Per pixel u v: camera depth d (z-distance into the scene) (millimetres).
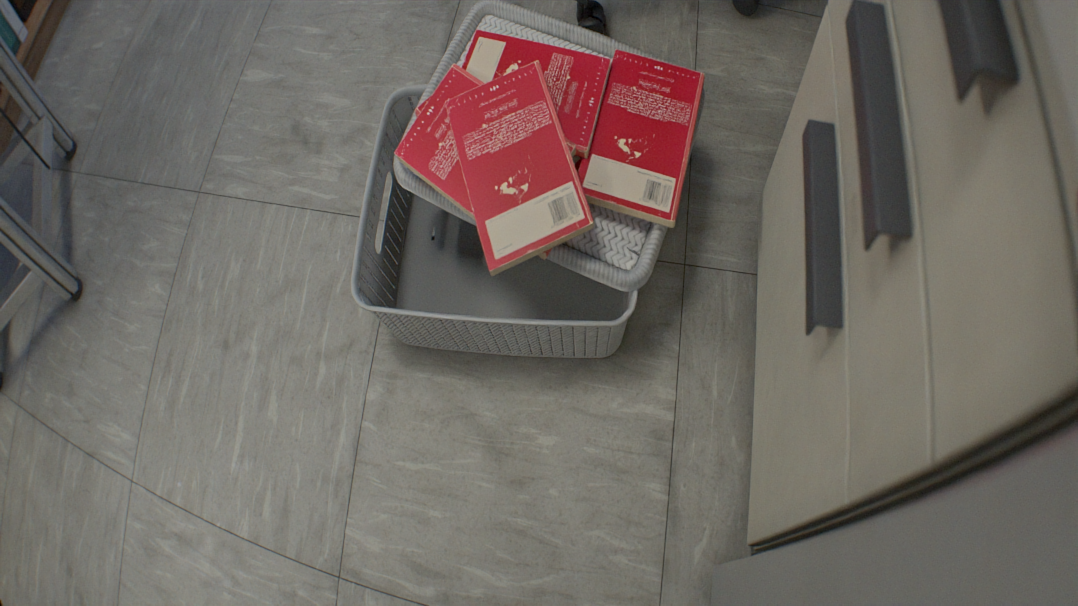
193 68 1037
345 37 1063
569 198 715
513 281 903
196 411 797
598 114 801
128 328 833
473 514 784
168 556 706
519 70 769
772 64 1071
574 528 785
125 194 927
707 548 782
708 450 830
